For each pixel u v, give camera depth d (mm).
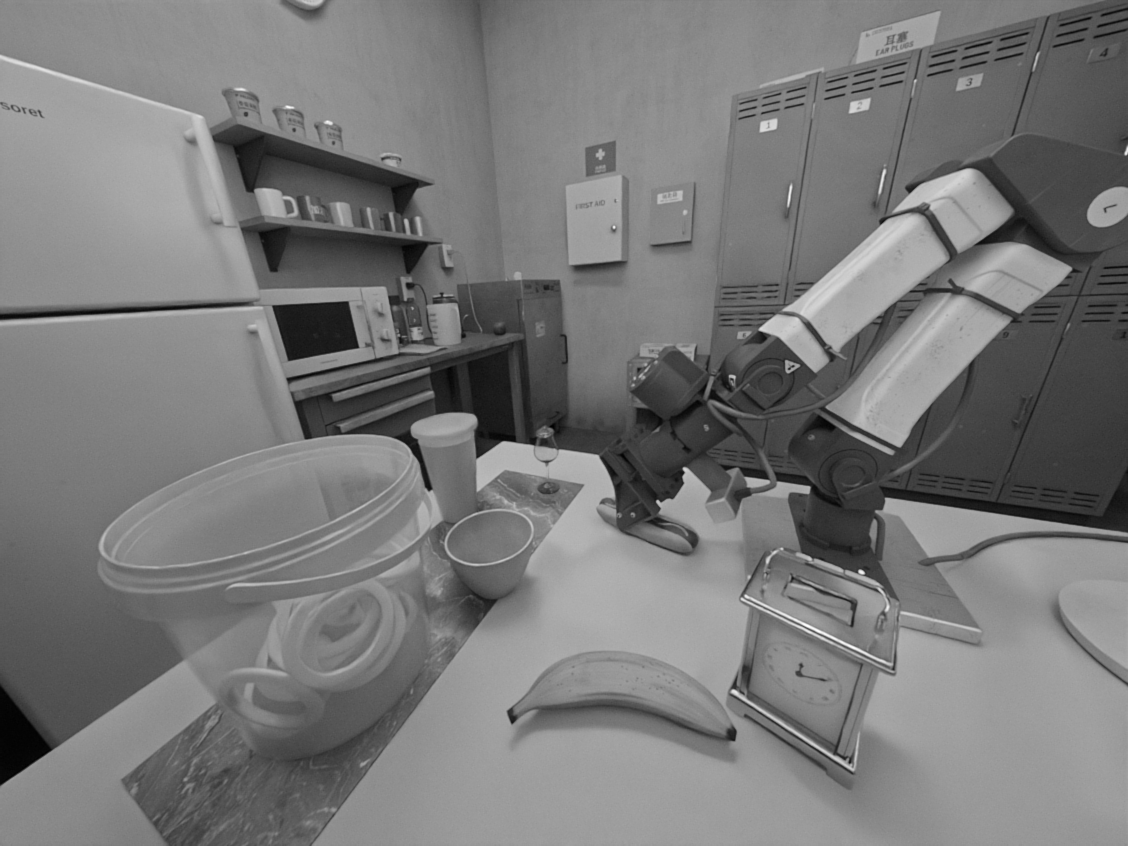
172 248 713
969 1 1494
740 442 1964
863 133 1399
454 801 252
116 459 674
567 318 2696
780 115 1483
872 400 364
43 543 610
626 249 2331
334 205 1479
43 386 595
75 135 599
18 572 590
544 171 2432
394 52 1787
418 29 1897
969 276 323
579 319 2659
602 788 254
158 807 257
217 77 1216
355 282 1720
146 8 1063
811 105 1435
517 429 2204
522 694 317
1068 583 393
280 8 1354
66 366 613
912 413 360
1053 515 1544
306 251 1514
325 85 1519
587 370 2761
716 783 253
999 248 308
